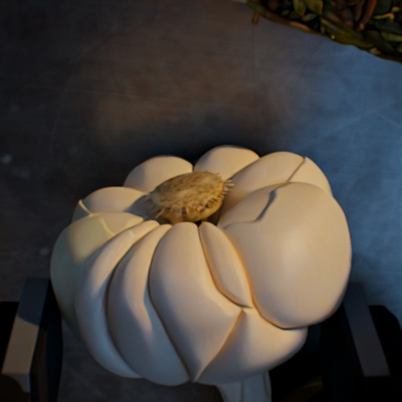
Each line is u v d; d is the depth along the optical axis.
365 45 0.187
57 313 0.197
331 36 0.185
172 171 0.201
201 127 0.213
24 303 0.187
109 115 0.210
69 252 0.182
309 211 0.177
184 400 0.257
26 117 0.209
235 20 0.200
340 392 0.183
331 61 0.207
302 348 0.250
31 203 0.221
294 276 0.170
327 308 0.179
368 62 0.207
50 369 0.185
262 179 0.191
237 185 0.193
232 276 0.168
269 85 0.209
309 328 0.247
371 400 0.160
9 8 0.195
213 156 0.202
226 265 0.168
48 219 0.223
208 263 0.170
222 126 0.213
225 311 0.167
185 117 0.212
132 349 0.172
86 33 0.199
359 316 0.187
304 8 0.181
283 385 0.257
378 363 0.172
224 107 0.211
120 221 0.184
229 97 0.210
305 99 0.211
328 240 0.176
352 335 0.180
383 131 0.217
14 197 0.220
